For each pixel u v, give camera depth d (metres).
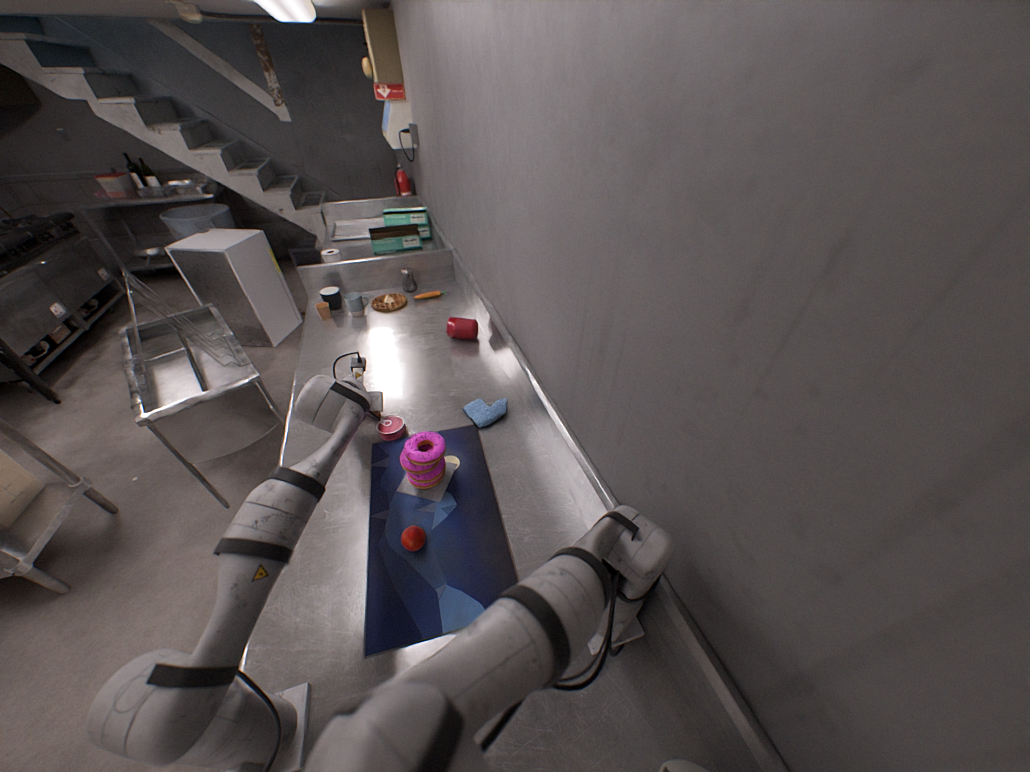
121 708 0.387
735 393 0.429
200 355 2.089
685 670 0.615
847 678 0.373
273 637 0.735
